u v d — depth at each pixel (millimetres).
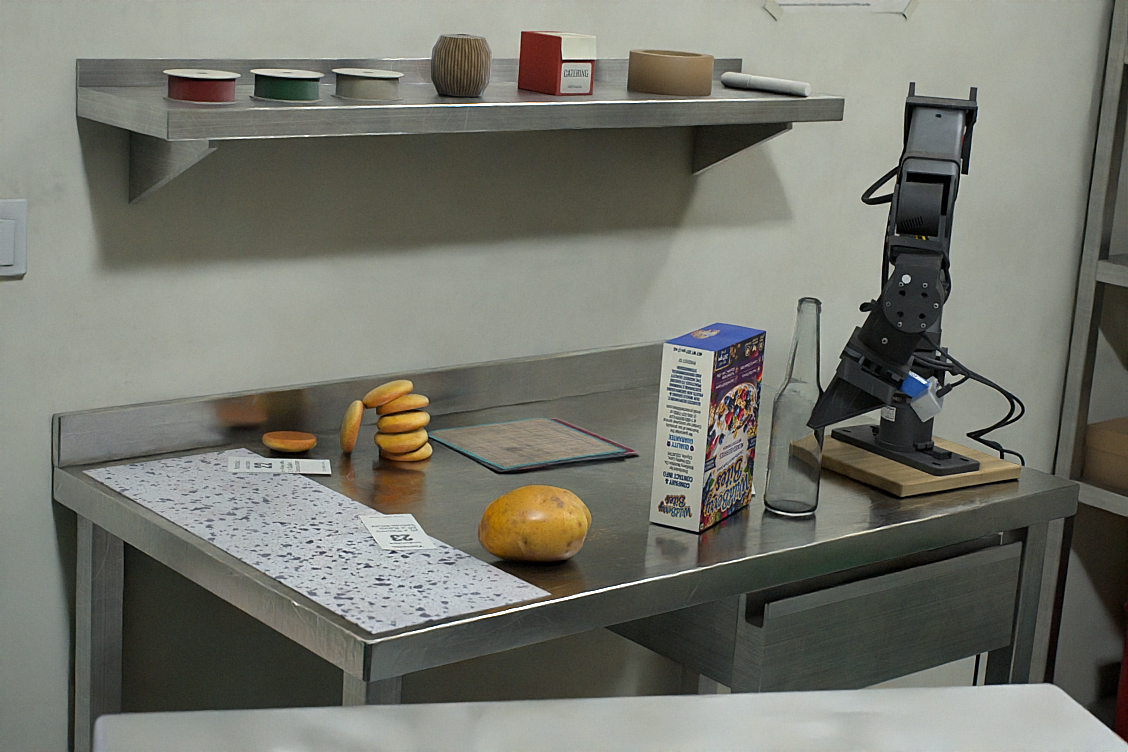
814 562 2155
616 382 2748
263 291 2373
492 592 1928
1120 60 3278
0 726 2276
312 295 2419
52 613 2287
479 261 2573
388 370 2518
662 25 2684
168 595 2382
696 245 2815
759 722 1430
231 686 2470
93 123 2186
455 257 2546
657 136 2722
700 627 2264
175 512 2103
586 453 2413
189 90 2082
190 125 2033
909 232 2156
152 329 2289
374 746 1347
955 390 3265
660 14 2678
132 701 2382
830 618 2233
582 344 2718
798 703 1469
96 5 2158
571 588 1957
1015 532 2458
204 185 2291
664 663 2963
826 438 2509
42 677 2297
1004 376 3342
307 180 2379
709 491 2159
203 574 2000
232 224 2326
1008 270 3285
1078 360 3399
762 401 2746
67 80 2156
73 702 2331
